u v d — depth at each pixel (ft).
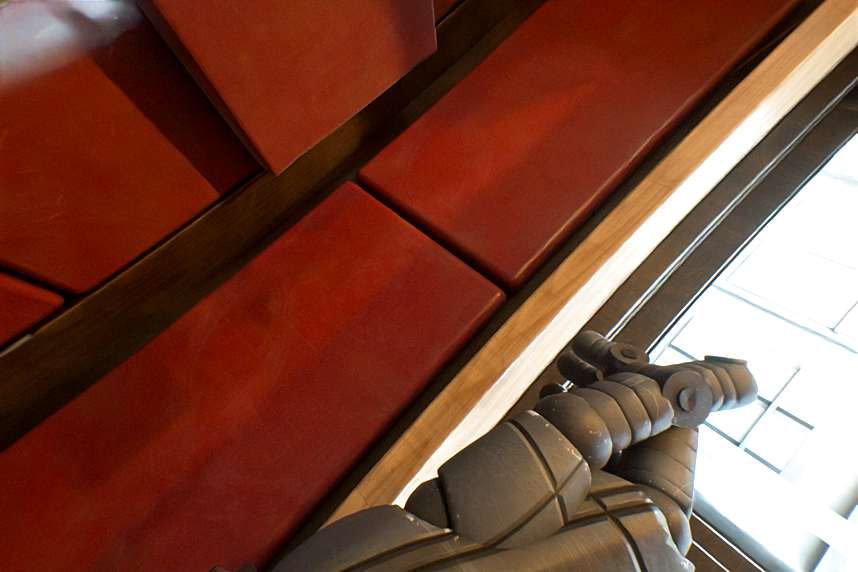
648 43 2.036
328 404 1.484
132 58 1.427
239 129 1.632
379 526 0.266
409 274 1.688
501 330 1.094
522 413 0.322
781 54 1.345
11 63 1.276
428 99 2.395
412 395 1.456
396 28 1.866
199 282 2.065
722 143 1.244
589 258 1.144
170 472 1.491
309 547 0.279
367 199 1.951
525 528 0.260
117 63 1.410
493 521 0.260
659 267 1.755
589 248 1.159
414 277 1.675
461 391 1.036
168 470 1.496
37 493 1.564
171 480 1.476
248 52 1.493
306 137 1.843
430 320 1.562
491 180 1.844
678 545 0.288
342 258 1.805
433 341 1.517
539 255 1.611
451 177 1.905
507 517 0.261
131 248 1.768
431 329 1.543
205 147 1.728
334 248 1.844
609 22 2.172
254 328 1.718
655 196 1.198
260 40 1.499
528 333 1.074
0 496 1.589
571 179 1.750
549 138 1.890
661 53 1.985
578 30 2.199
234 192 1.947
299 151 1.859
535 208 1.717
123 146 1.542
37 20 1.263
